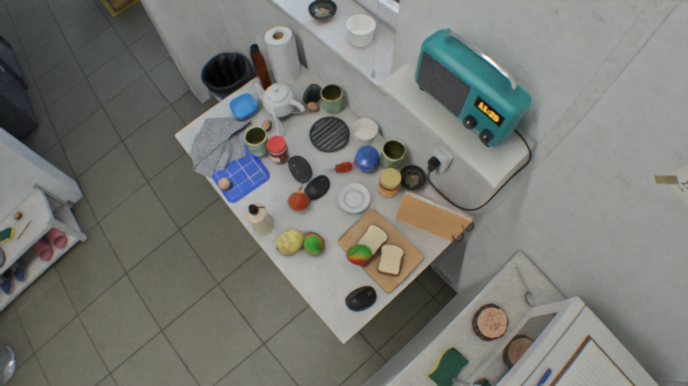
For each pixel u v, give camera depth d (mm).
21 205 1760
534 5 554
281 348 1799
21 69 2608
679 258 596
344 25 1164
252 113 1393
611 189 665
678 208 542
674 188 529
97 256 1985
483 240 1278
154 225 2055
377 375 1535
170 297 1898
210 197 2114
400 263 1174
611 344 732
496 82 647
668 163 515
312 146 1371
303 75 1498
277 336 1822
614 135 585
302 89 1471
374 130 1363
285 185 1314
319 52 1332
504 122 654
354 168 1334
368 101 1291
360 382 1731
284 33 1302
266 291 1909
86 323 1835
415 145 1233
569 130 668
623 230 697
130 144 2267
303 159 1302
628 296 796
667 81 438
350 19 1097
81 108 2400
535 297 1041
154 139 2275
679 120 456
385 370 1482
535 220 953
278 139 1273
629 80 494
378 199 1288
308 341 1811
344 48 1125
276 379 1741
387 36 1142
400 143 1264
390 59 1105
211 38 2030
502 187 921
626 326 867
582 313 764
